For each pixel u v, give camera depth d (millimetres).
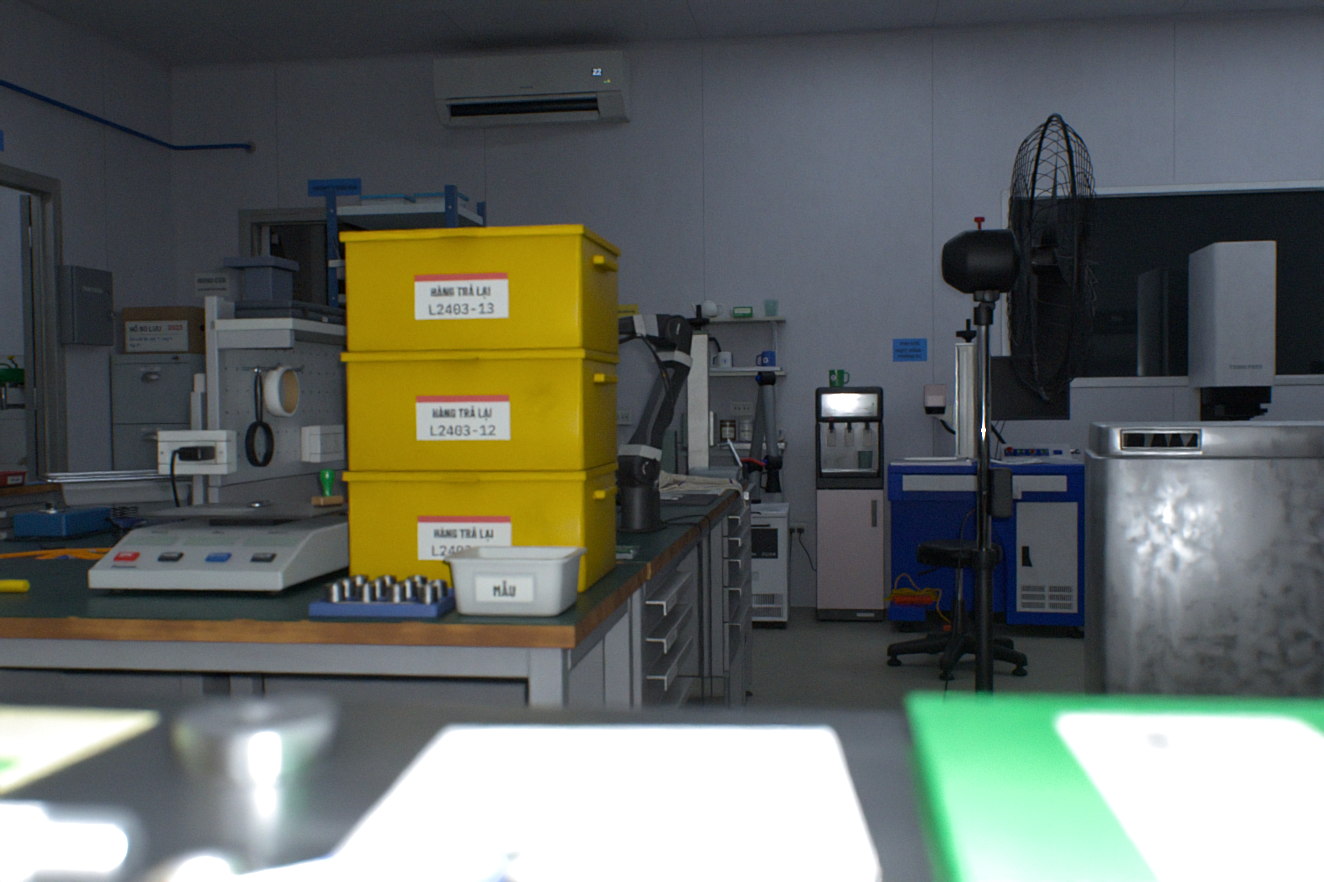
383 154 6575
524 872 273
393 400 1684
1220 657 3504
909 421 6239
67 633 1515
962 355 5897
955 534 5845
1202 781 284
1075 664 4909
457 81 6259
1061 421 6135
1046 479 5330
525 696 2080
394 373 1683
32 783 344
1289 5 5860
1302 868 231
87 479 5052
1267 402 5357
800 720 403
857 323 6258
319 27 6043
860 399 5839
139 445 6149
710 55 6316
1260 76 5952
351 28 6065
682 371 2487
